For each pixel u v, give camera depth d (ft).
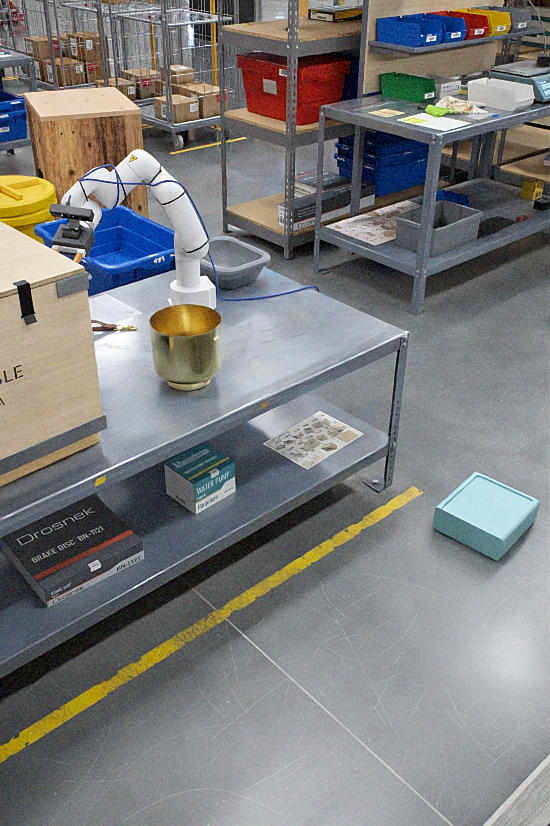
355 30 14.286
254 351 8.109
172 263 10.376
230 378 7.654
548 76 13.777
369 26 13.431
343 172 17.504
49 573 7.075
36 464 6.378
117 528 7.583
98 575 7.248
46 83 25.400
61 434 6.270
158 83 23.060
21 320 5.630
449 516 8.694
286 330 8.505
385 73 14.034
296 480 8.580
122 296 9.167
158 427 6.943
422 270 12.992
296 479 8.595
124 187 7.876
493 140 18.342
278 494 8.378
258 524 8.114
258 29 14.250
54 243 7.668
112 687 7.113
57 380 6.052
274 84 14.530
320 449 9.059
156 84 23.141
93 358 6.203
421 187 17.690
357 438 9.254
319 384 7.828
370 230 14.484
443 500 8.874
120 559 7.343
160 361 7.242
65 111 13.496
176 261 8.640
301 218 15.323
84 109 13.634
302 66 13.928
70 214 7.546
